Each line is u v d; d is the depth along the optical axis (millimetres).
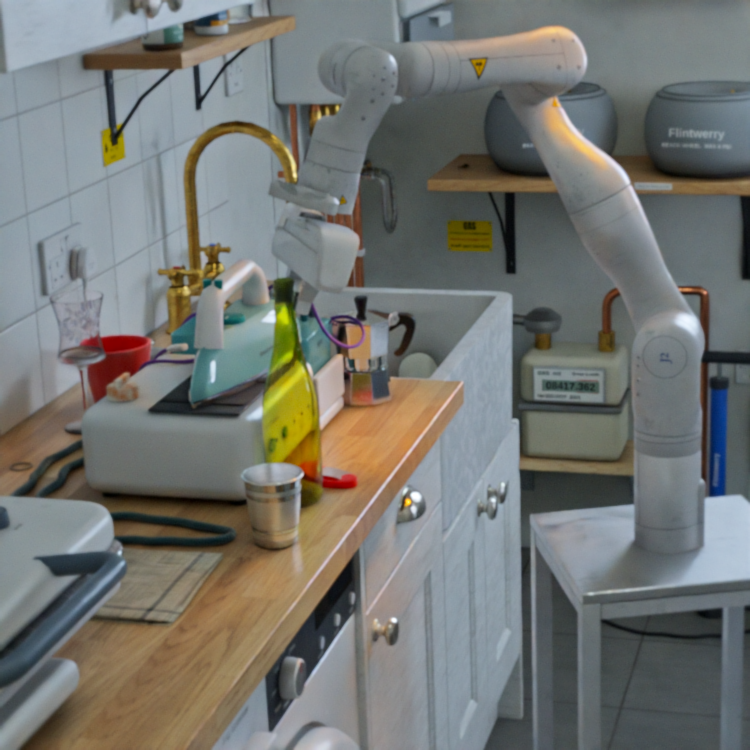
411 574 2706
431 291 3416
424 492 2764
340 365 2649
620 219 2394
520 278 4338
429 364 3387
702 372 4196
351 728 2454
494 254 4338
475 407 3094
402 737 2730
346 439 2562
